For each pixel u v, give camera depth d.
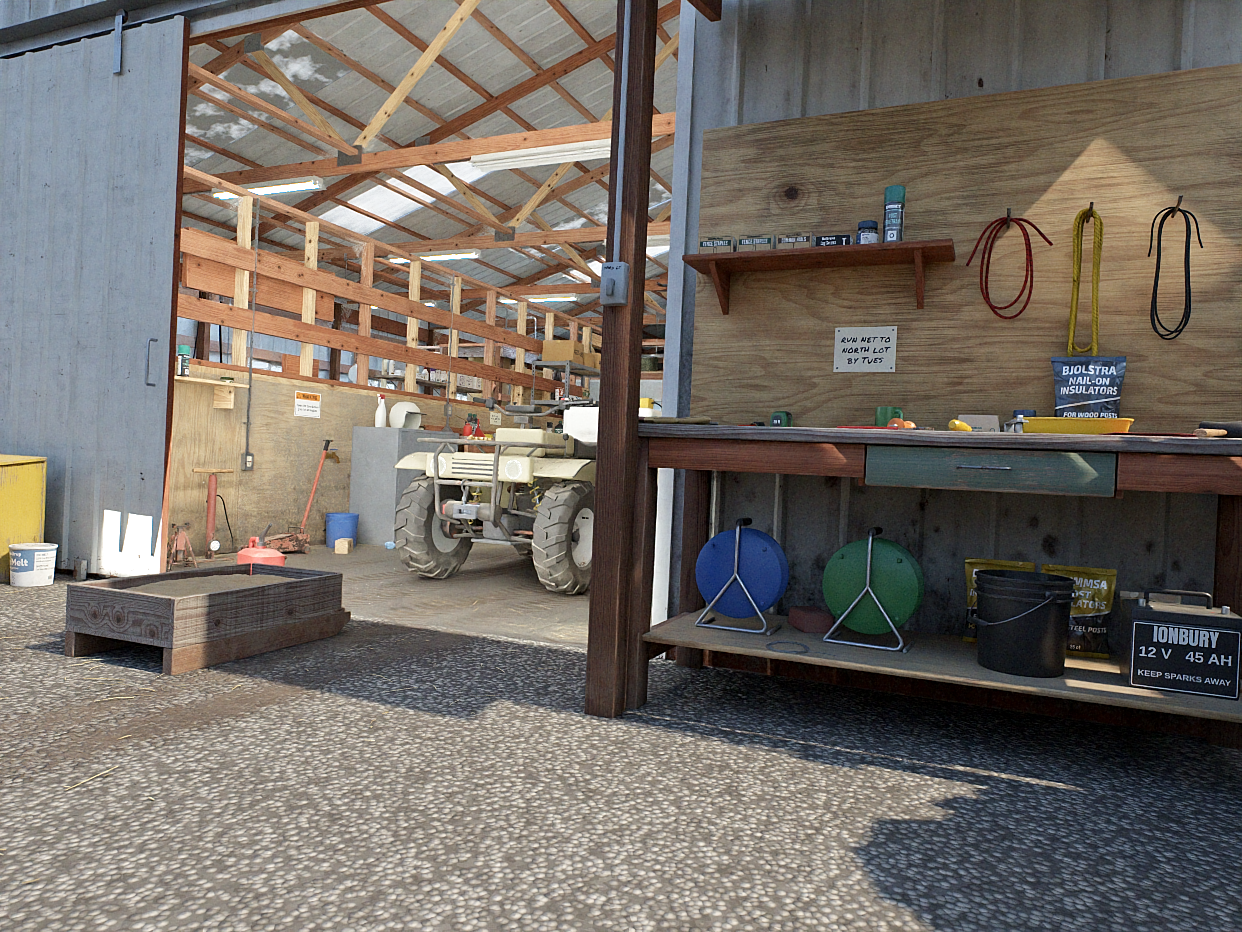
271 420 5.899
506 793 1.803
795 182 2.924
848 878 1.494
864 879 1.493
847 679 2.872
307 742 2.060
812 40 2.954
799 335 2.910
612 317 2.382
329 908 1.317
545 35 8.596
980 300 2.679
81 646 2.781
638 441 2.476
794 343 2.917
